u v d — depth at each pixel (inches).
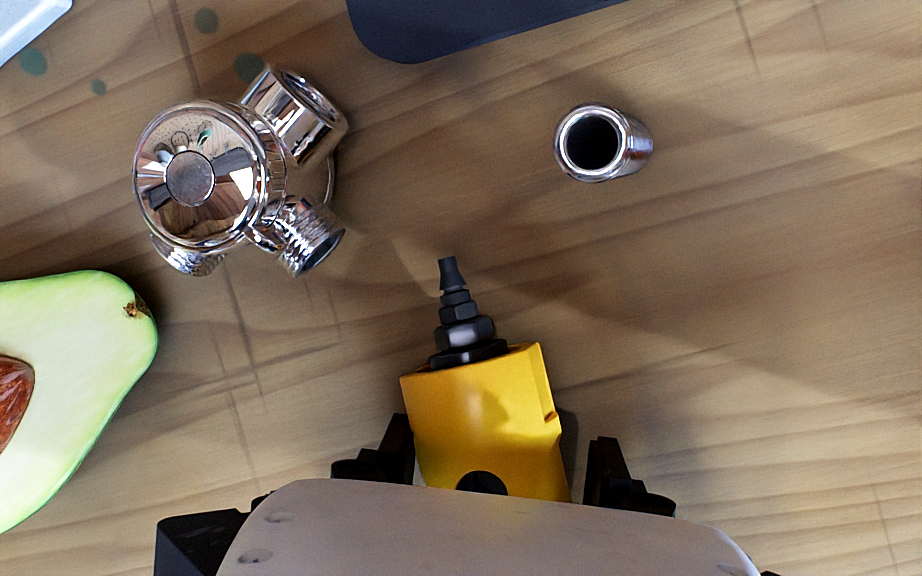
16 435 12.12
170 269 12.82
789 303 11.12
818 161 10.90
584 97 11.40
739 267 11.21
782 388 11.24
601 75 11.33
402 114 11.91
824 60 10.78
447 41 11.24
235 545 7.06
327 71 12.07
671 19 11.10
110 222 12.95
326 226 11.02
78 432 12.13
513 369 10.43
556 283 11.70
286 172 10.62
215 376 12.84
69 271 13.16
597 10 11.27
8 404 11.83
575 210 11.56
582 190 11.52
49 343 12.19
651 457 11.66
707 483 11.54
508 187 11.71
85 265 13.10
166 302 12.89
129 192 12.84
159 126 10.32
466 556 6.77
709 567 7.29
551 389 11.85
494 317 11.91
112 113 12.78
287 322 12.53
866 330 10.97
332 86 12.07
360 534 7.09
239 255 12.58
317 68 12.09
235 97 12.37
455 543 7.00
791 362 11.19
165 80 12.56
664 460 11.63
